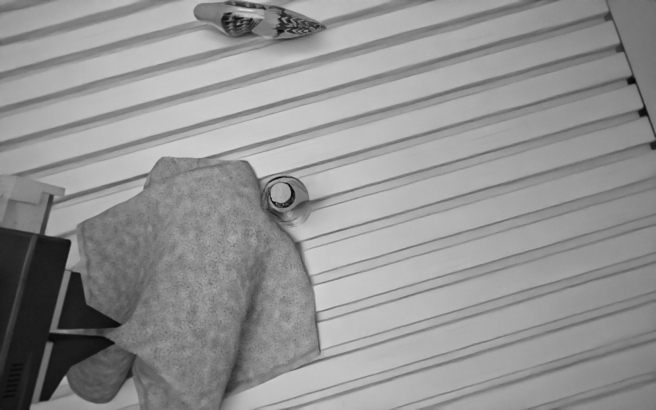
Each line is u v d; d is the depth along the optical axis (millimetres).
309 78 539
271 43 555
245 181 489
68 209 523
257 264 479
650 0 486
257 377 499
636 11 509
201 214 453
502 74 539
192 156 529
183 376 410
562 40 543
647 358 506
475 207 523
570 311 511
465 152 530
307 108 535
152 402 489
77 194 527
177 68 552
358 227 533
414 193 525
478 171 527
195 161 510
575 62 553
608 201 524
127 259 495
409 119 534
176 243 439
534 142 543
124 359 442
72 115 534
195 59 549
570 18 546
